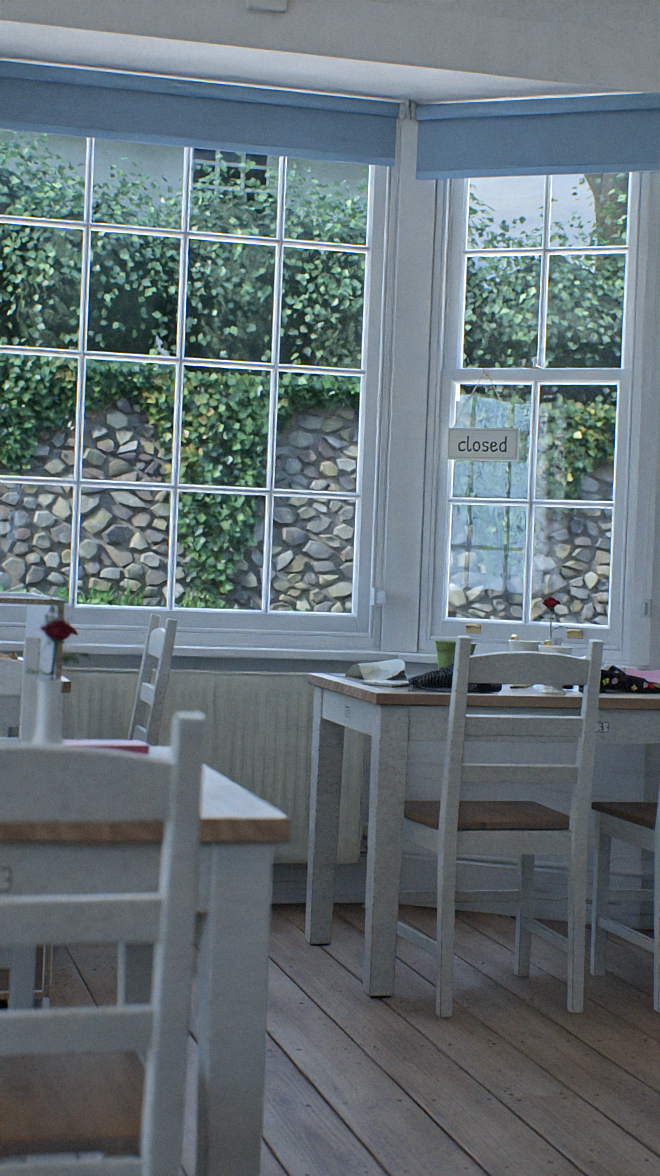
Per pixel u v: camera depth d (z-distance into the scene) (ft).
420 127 18.656
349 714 15.642
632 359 18.087
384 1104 11.801
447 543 18.828
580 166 18.064
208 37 16.802
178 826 6.032
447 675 15.097
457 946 16.836
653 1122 11.641
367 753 18.841
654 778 18.045
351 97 18.547
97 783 5.949
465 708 14.088
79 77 17.698
